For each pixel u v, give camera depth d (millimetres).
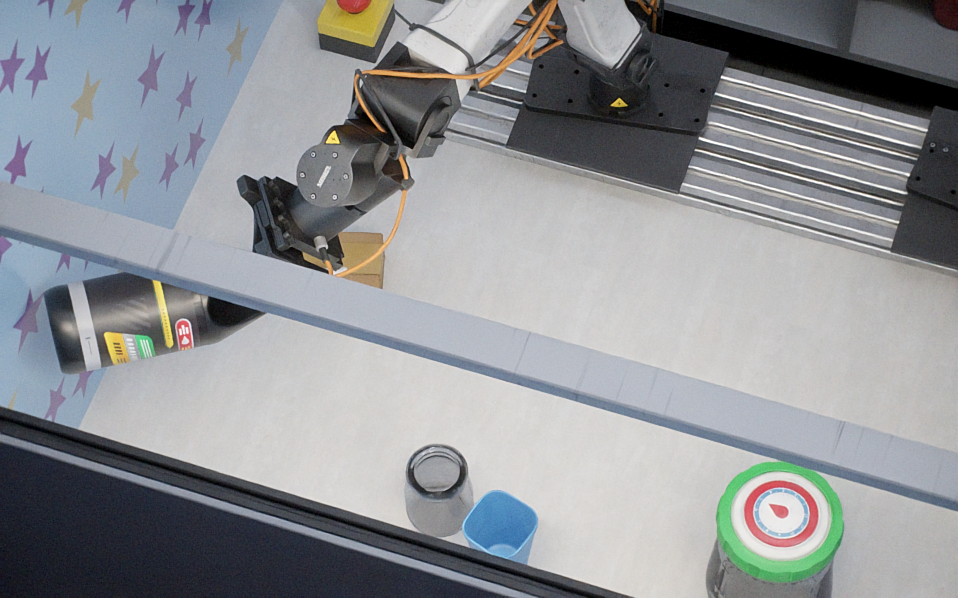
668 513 2576
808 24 3638
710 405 1703
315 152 2246
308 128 2829
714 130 2775
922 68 3594
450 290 2717
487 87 2815
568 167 2779
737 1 3662
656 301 2704
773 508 2380
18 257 2344
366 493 2596
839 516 2385
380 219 2765
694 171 2748
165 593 1863
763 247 2736
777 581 2370
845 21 3556
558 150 2750
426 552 1671
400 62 2299
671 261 2729
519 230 2754
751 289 2709
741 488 2405
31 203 1798
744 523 2376
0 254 2299
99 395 2661
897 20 3638
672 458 2608
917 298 2699
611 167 2738
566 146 2753
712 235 2745
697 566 2546
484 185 2785
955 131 2752
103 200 2523
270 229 2326
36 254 2386
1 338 2359
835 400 2639
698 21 3777
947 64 3597
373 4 2848
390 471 2608
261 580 1776
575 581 1657
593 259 2733
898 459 1679
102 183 2507
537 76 2789
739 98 2787
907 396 2639
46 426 1724
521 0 2341
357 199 2265
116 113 2490
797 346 2672
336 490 2598
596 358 1723
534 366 1721
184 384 2665
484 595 1664
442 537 2568
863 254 2729
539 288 2716
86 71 2380
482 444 2621
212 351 2685
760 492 2393
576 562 2551
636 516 2576
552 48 2820
